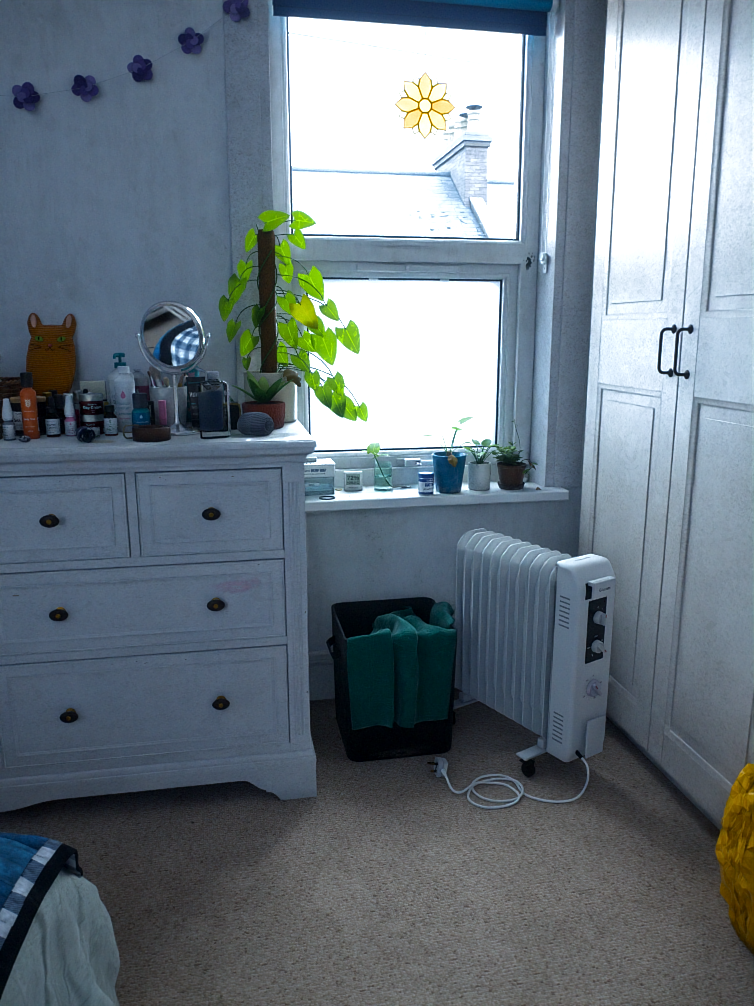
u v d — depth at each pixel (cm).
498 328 265.0
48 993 90.9
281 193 238.0
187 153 219.2
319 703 259.0
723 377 174.3
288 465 187.4
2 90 207.0
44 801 192.7
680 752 197.9
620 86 214.2
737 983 146.2
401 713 213.3
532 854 183.6
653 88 197.5
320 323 218.1
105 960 113.1
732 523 174.3
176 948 155.2
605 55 219.7
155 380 213.2
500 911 165.4
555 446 258.1
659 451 201.8
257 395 201.1
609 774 216.9
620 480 224.2
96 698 190.7
